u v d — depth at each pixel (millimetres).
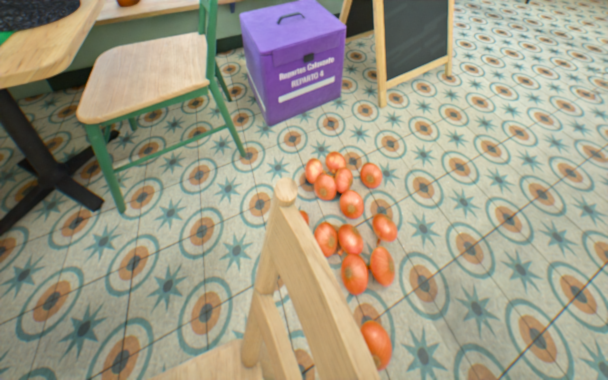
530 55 1766
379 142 1185
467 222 915
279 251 259
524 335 692
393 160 1111
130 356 657
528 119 1303
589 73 1610
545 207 959
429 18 1410
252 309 322
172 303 738
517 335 692
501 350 670
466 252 843
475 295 757
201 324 704
